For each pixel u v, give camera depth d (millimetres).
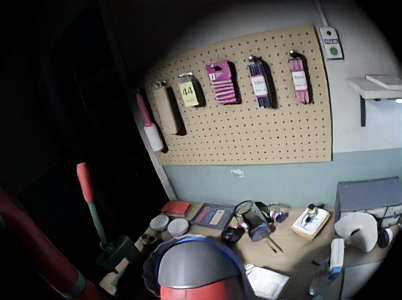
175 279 150
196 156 774
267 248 570
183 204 887
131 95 787
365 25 296
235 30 502
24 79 1168
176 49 613
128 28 644
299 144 565
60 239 1413
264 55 489
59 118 1303
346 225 429
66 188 1594
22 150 1198
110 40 696
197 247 176
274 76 507
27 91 1220
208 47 548
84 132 1717
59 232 1425
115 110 2183
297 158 589
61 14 744
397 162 404
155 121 783
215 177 807
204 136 713
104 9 626
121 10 611
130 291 500
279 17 425
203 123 689
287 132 567
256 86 493
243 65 532
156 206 2270
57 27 821
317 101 479
